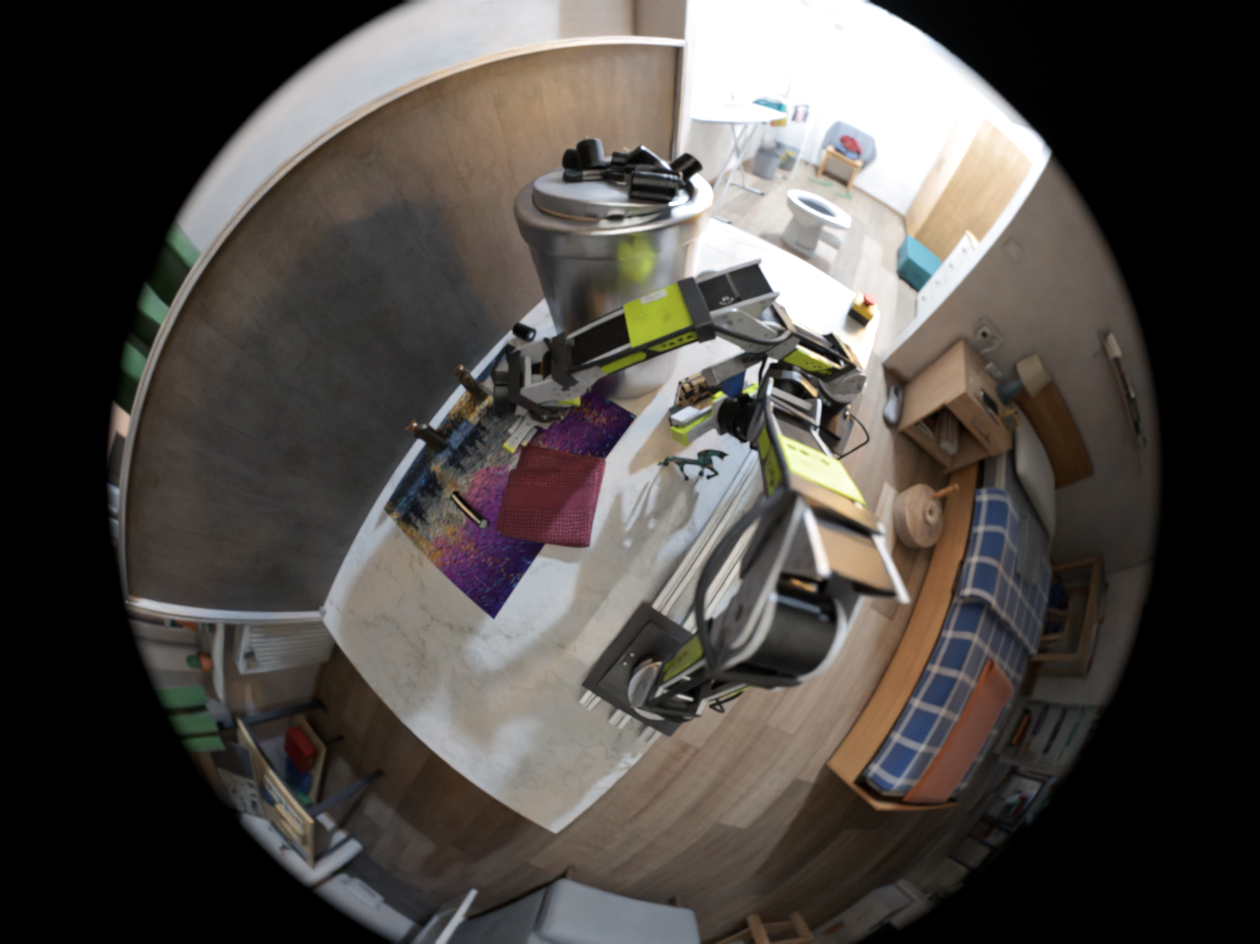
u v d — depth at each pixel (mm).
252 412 237
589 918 408
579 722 490
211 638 297
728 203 1946
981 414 883
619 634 538
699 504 598
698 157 1623
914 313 1687
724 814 926
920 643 969
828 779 943
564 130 383
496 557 573
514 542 581
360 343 381
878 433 1415
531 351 406
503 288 599
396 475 617
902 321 1650
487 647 527
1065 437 634
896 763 608
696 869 793
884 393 1481
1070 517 781
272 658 592
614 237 283
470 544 579
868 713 981
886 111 1039
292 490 366
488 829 865
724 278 310
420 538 580
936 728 596
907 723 716
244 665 421
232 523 239
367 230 265
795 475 175
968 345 960
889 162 1670
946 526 1192
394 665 504
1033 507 829
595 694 476
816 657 153
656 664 417
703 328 306
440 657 517
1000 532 772
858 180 2190
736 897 656
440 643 525
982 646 673
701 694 317
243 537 268
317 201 159
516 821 902
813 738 1029
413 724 467
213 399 155
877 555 146
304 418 342
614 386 606
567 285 372
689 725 1083
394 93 104
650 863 822
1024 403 832
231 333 148
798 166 2348
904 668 969
